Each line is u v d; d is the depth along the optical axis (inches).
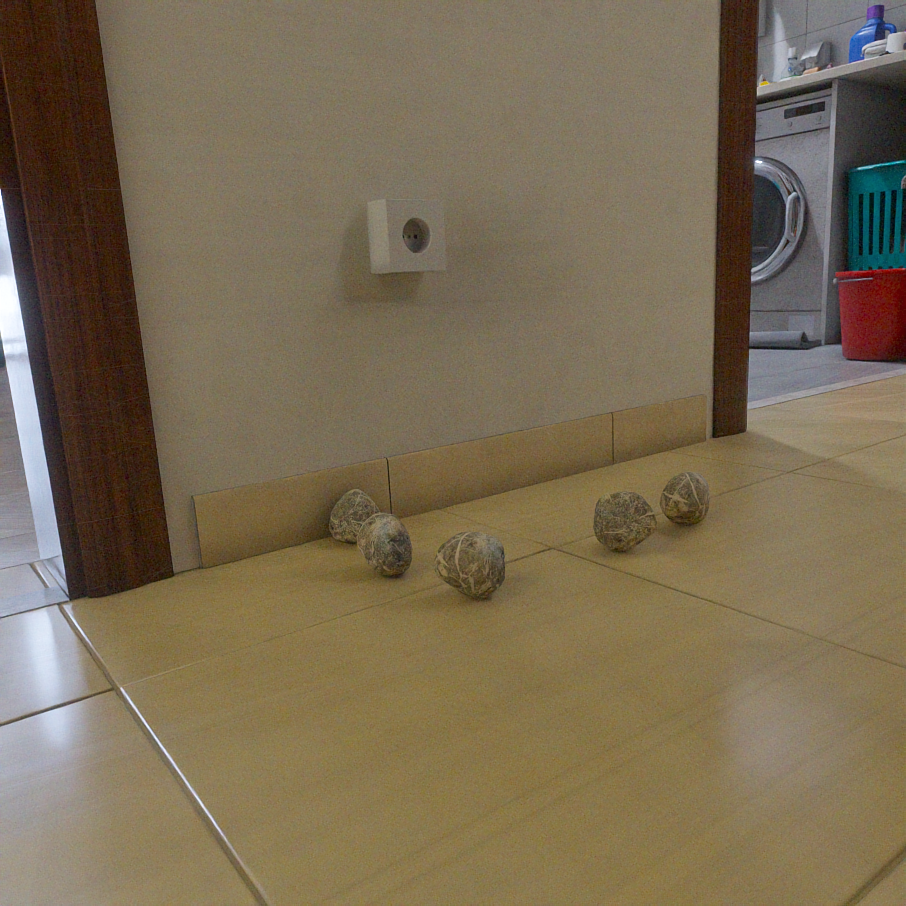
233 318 33.06
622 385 47.83
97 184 28.97
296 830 17.02
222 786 18.67
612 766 18.64
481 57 38.43
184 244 31.45
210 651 25.83
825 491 39.96
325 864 15.97
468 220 39.38
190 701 22.65
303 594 30.20
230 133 31.88
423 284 38.37
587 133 43.20
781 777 17.91
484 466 41.87
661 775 18.21
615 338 46.87
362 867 15.83
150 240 30.68
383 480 38.23
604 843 16.14
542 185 41.86
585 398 46.11
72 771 19.59
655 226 47.50
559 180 42.51
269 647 25.82
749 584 28.87
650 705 21.16
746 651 23.84
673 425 50.70
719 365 52.69
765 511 37.27
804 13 127.82
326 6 33.47
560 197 42.73
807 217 110.05
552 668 23.44
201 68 30.86
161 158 30.48
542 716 20.91
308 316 35.05
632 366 48.11
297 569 32.92
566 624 26.35
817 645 23.98
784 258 111.93
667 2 45.35
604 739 19.73
